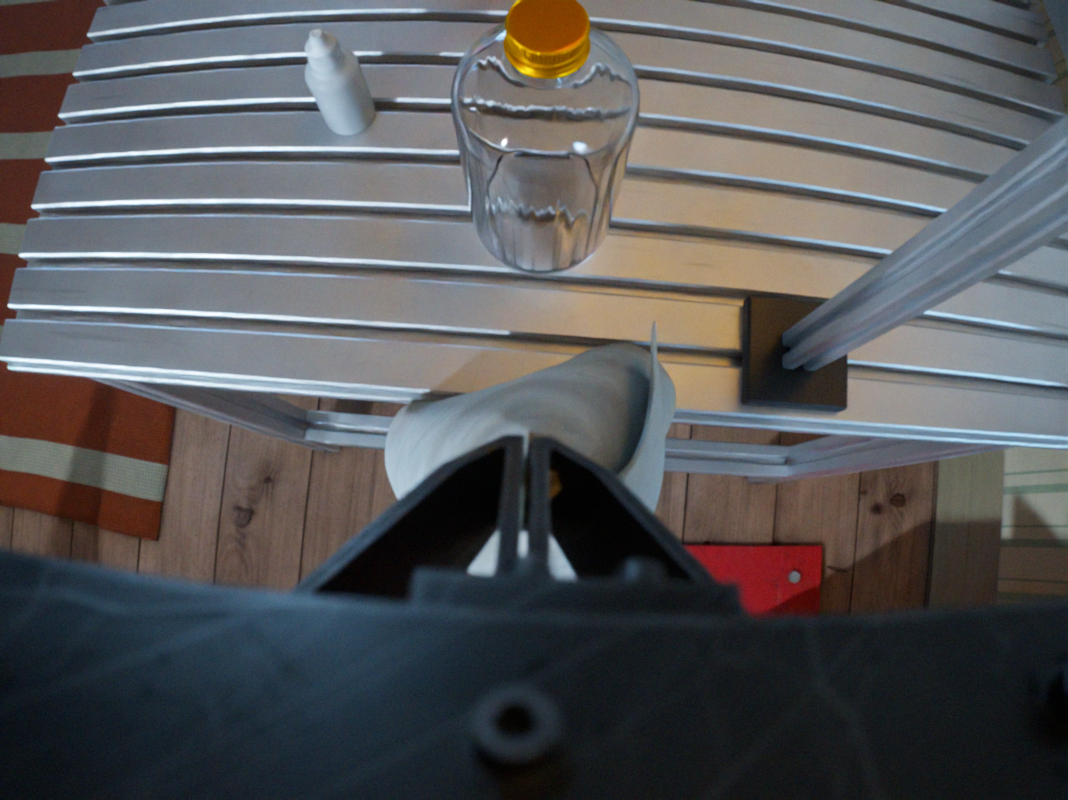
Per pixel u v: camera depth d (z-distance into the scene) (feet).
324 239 1.377
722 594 0.167
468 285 1.363
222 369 1.337
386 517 0.304
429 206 1.391
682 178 1.436
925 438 1.365
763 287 1.366
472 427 0.623
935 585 3.632
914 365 1.344
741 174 1.403
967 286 0.766
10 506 3.800
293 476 3.879
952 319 1.379
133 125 1.423
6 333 1.348
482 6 1.464
